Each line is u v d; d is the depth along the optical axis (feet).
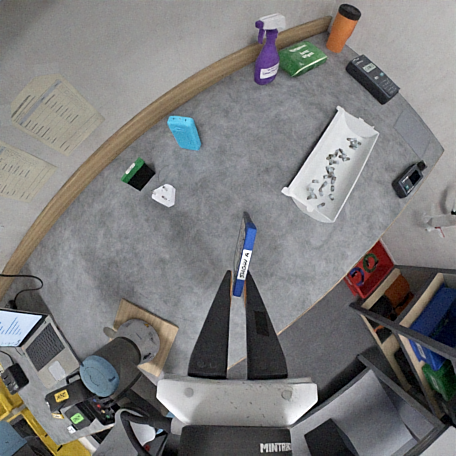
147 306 1.650
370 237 1.544
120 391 0.956
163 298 1.645
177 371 1.589
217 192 1.673
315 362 4.212
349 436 3.227
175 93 1.571
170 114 1.767
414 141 1.554
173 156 1.728
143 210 1.712
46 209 1.562
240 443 0.193
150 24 0.891
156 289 1.655
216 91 1.751
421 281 3.275
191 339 1.602
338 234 1.572
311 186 1.585
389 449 3.012
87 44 0.762
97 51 0.845
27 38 0.500
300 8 1.304
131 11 0.739
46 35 0.557
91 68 0.921
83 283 1.714
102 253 1.717
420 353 2.318
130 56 1.032
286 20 1.411
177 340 1.610
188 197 1.689
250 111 1.707
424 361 2.249
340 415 3.329
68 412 1.481
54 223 1.786
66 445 1.843
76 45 0.722
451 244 2.123
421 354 2.292
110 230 1.726
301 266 1.579
